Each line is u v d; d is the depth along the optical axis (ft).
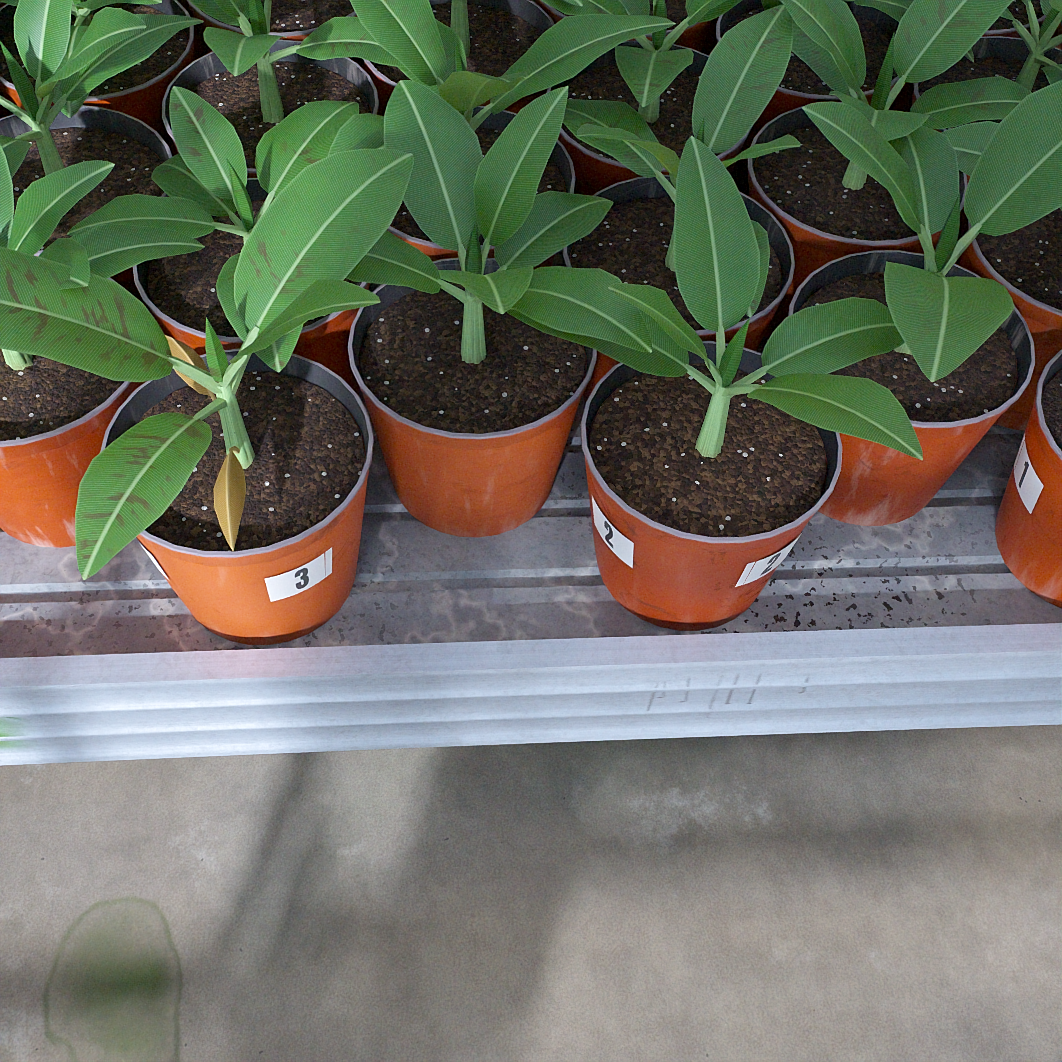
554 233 2.970
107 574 3.231
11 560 3.246
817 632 3.112
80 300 2.455
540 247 2.949
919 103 3.370
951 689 3.270
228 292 2.916
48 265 2.457
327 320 3.076
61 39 3.106
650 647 3.068
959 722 3.421
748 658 3.061
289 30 3.863
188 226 3.052
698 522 2.812
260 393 2.996
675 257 2.634
